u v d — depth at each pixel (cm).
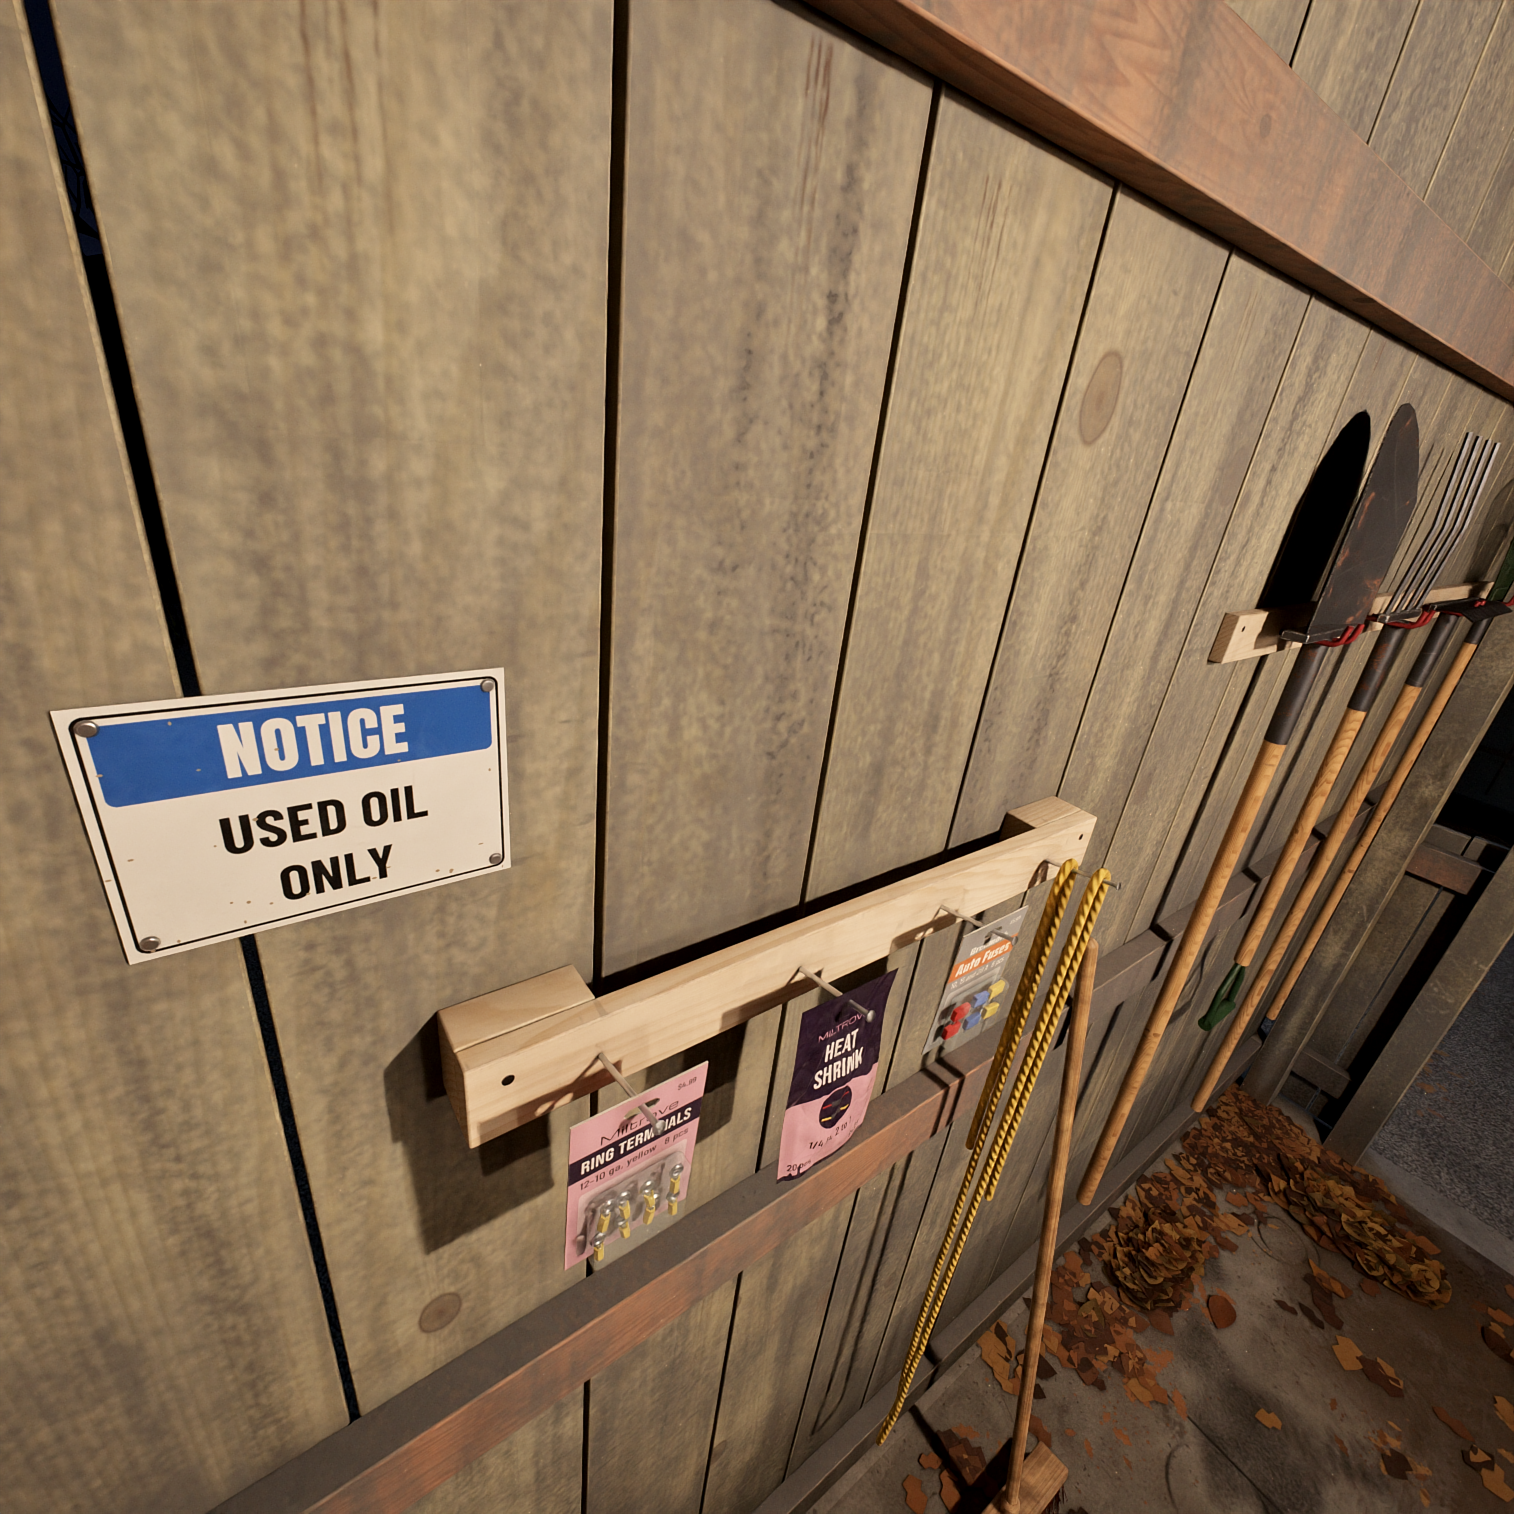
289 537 31.0
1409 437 92.6
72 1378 40.5
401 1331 54.9
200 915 34.7
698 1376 90.1
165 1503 48.0
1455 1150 246.5
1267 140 53.5
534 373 34.1
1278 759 106.2
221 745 32.4
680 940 56.0
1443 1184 233.6
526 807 43.2
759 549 45.7
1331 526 102.5
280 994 38.8
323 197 27.4
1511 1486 158.0
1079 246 51.7
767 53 34.5
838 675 55.4
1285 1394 169.2
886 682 58.3
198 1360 45.0
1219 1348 176.6
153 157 24.5
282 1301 47.1
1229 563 87.5
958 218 44.7
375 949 41.0
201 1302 43.5
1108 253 53.8
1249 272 65.6
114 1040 34.8
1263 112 51.9
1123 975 116.4
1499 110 82.1
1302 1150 231.4
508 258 31.7
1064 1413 161.1
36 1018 32.5
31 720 28.4
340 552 32.3
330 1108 43.4
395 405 31.3
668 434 39.2
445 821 40.2
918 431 49.7
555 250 32.6
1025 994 79.9
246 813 34.1
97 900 32.1
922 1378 146.2
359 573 33.1
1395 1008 220.5
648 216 34.3
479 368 32.7
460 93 28.5
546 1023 45.1
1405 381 97.8
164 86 24.0
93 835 30.9
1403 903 214.7
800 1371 111.7
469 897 43.3
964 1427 156.7
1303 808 135.7
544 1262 62.1
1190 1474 153.7
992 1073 84.8
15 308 24.0
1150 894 120.3
